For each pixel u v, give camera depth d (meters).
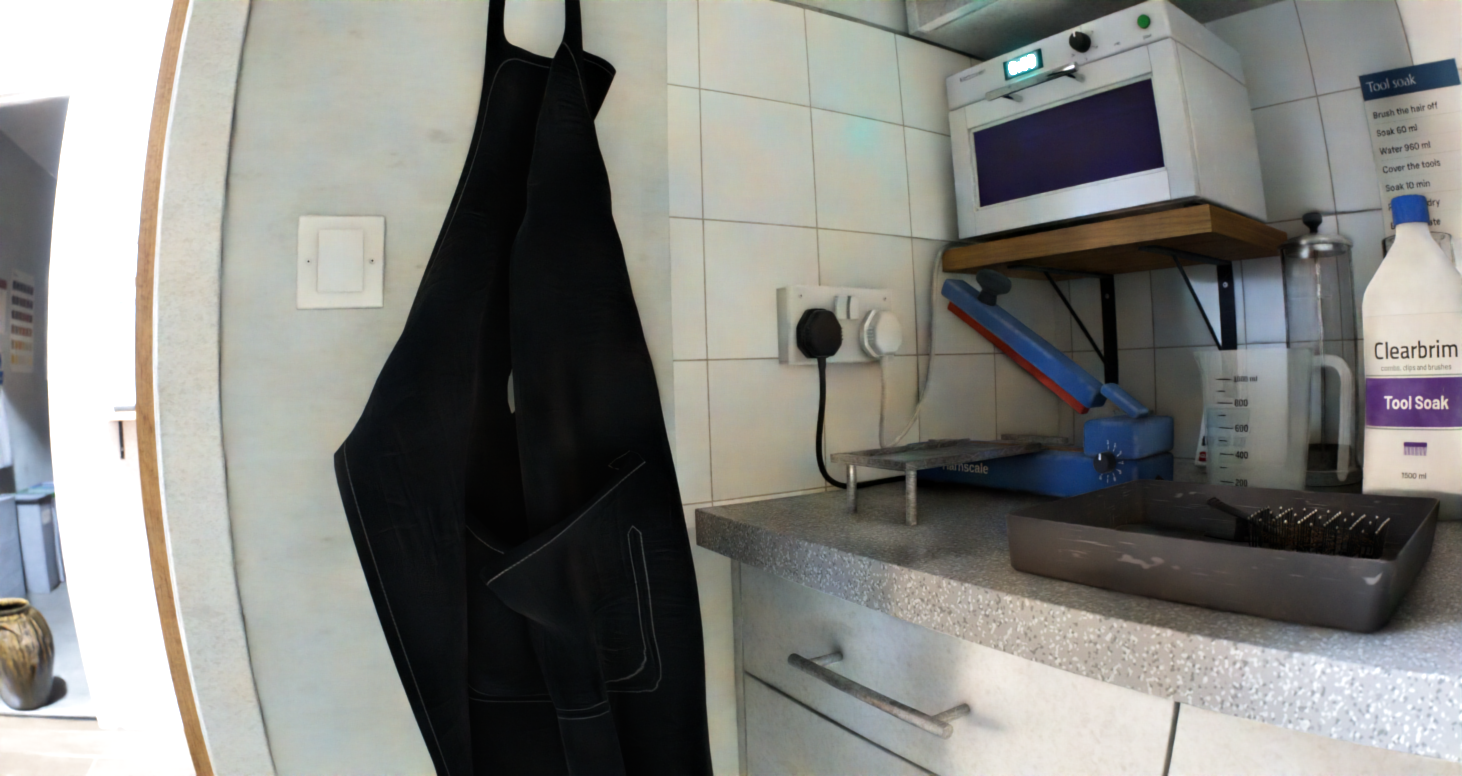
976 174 0.964
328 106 0.638
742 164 0.862
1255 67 0.790
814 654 0.707
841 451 0.924
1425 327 0.445
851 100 0.943
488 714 0.696
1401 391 0.467
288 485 0.621
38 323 3.398
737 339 0.856
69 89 1.654
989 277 0.825
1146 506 0.590
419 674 0.546
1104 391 0.702
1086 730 0.434
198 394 0.566
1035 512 0.523
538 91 0.734
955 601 0.493
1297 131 0.751
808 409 0.901
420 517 0.570
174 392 0.554
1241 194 0.748
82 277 1.704
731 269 0.853
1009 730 0.494
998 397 1.063
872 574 0.569
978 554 0.558
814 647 0.707
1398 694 0.228
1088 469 0.689
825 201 0.918
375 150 0.664
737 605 0.834
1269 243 0.746
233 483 0.594
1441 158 0.575
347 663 0.640
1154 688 0.353
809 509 0.795
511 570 0.592
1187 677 0.335
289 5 0.610
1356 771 0.265
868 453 0.780
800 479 0.894
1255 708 0.297
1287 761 0.305
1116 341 1.031
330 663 0.631
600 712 0.634
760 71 0.876
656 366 0.809
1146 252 0.811
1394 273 0.475
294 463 0.625
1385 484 0.480
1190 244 0.742
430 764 0.673
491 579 0.589
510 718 0.696
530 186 0.673
